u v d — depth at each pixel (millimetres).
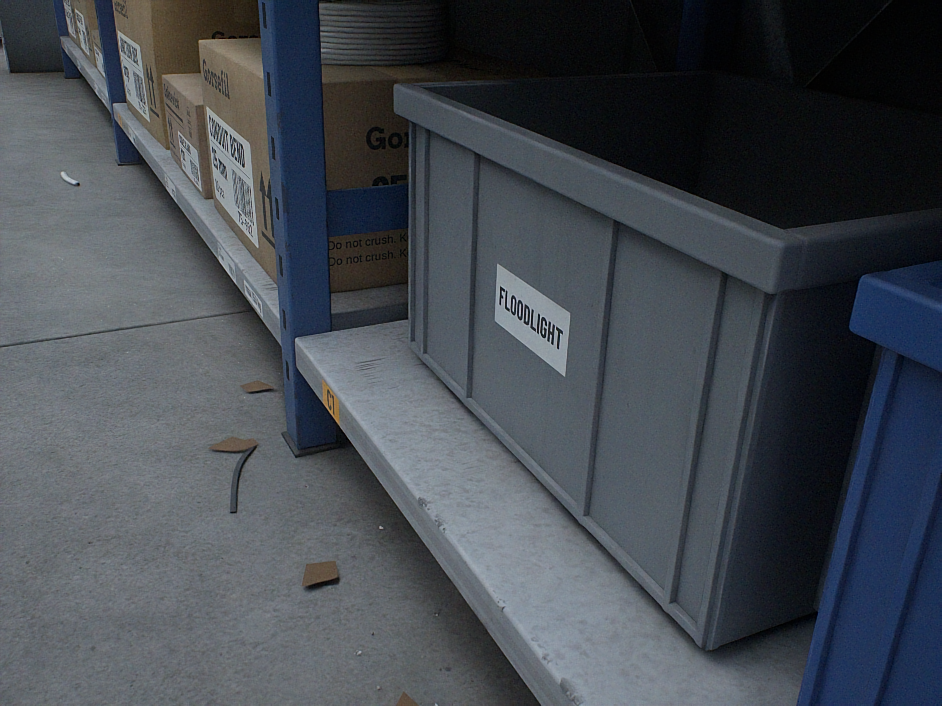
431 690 579
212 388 946
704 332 396
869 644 347
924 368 304
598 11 1056
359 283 883
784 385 387
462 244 622
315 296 775
